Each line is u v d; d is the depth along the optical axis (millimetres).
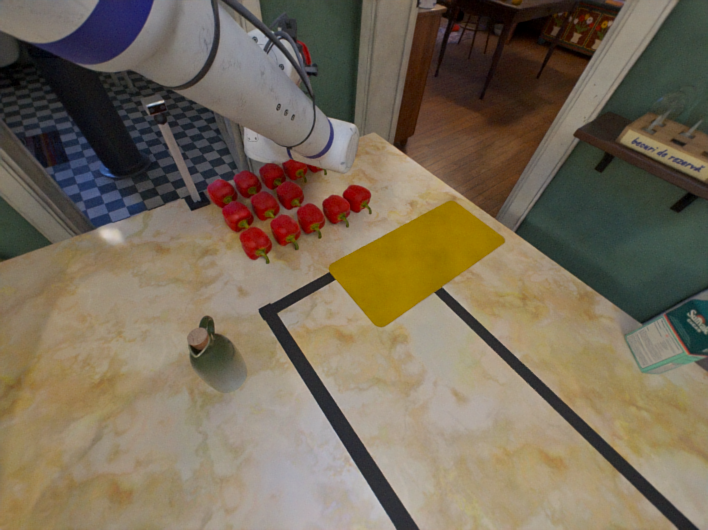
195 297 723
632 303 1044
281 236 792
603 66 815
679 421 613
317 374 629
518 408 610
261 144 628
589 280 1125
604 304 779
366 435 565
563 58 4062
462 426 584
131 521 474
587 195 1003
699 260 854
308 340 673
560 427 593
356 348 668
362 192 888
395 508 502
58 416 555
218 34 244
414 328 706
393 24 1403
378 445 556
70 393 580
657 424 607
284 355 649
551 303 771
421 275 798
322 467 531
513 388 634
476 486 527
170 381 603
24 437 532
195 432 552
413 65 1943
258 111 344
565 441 579
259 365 633
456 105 3012
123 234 829
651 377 667
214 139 2394
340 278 777
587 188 994
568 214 1078
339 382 621
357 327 699
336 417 581
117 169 2015
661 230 891
